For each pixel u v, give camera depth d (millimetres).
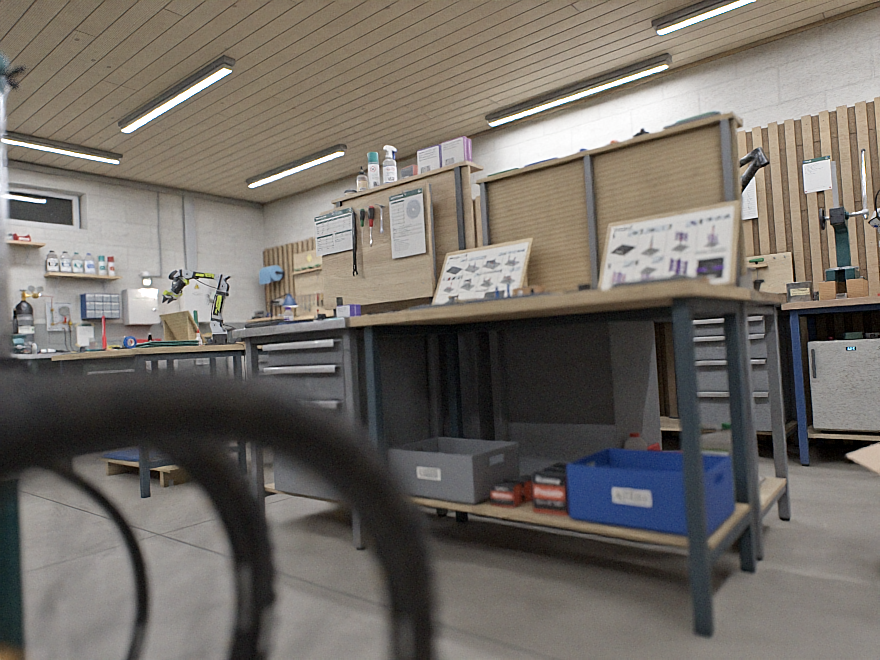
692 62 4302
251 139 5334
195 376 487
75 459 427
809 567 1918
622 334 2452
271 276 7112
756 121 4064
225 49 3757
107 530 2814
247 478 911
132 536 1119
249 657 919
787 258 3878
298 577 2083
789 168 3896
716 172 2067
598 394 2387
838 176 3743
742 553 1913
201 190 6848
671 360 4387
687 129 2111
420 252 2742
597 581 1903
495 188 2638
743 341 2012
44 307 5650
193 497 3392
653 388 2686
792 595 1725
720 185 2060
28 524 3006
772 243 3981
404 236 2803
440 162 2856
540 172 2497
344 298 3088
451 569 2076
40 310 5623
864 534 2187
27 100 4310
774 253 3971
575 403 2450
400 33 3685
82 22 3375
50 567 2337
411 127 5266
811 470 3197
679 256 1995
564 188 2429
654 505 1675
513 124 5248
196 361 512
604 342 2368
